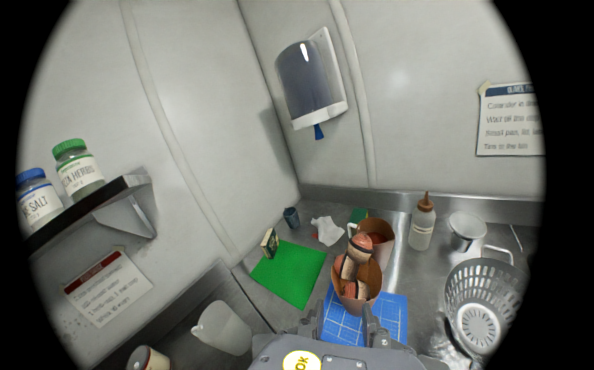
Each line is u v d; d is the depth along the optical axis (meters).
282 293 0.437
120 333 0.276
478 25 0.132
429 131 0.349
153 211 0.412
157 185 0.423
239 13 0.595
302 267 0.503
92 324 0.215
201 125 0.526
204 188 0.545
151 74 0.377
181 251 0.476
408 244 0.390
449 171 0.341
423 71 0.290
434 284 0.254
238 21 0.597
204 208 0.542
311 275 0.460
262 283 0.500
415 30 0.251
